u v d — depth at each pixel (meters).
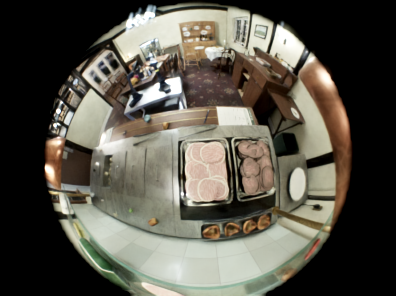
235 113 0.613
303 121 0.592
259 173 0.401
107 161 0.581
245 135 0.492
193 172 0.428
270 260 0.103
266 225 0.309
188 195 0.416
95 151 0.597
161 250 0.258
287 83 0.599
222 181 0.407
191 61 2.332
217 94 1.703
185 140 0.488
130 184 0.471
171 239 0.367
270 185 0.373
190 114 0.644
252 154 0.426
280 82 0.619
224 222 0.357
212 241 0.351
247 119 0.594
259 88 0.873
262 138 0.457
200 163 0.435
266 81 0.681
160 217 0.420
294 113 0.634
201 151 0.445
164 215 0.423
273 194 0.389
